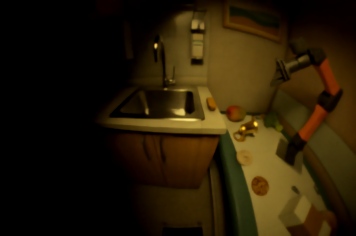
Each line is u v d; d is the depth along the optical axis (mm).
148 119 427
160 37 461
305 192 205
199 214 699
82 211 564
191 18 512
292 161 354
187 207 765
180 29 564
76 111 512
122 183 941
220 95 832
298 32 320
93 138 531
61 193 624
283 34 433
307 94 389
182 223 637
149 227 594
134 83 811
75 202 613
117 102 578
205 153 500
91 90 747
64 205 492
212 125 388
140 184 956
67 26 282
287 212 158
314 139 321
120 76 785
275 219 182
